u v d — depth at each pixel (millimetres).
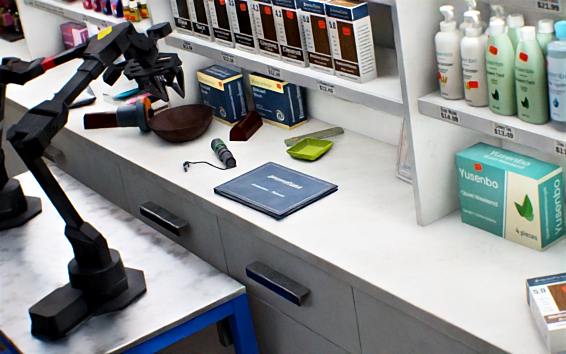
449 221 2146
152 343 2222
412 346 1985
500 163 2002
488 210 2054
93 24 3189
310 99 2764
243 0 2483
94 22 3178
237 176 2488
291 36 2371
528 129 1828
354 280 2022
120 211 2783
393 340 2033
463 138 2146
